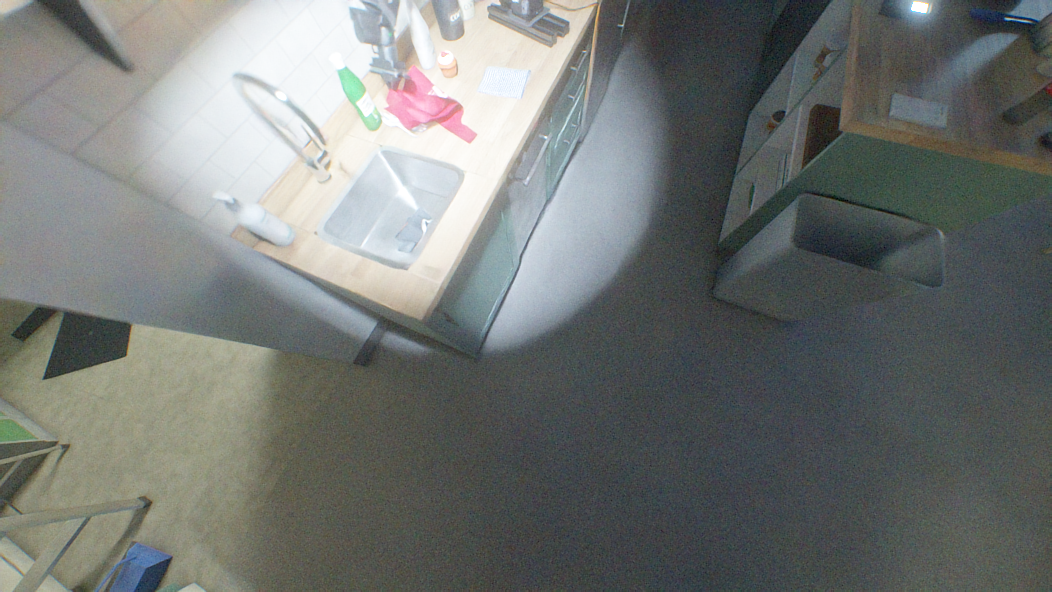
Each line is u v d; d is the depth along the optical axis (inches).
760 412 57.68
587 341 64.62
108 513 58.87
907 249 45.98
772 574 49.24
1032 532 48.98
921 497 51.51
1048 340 58.84
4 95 19.11
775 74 70.34
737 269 57.99
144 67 23.82
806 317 58.51
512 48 45.75
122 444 63.35
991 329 60.22
